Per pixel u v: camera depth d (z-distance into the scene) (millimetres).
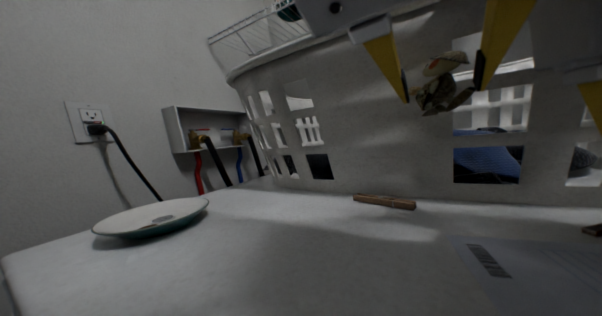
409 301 104
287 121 310
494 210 200
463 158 288
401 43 209
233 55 811
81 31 446
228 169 747
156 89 564
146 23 556
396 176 259
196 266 152
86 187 433
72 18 435
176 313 110
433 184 241
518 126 432
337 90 256
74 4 440
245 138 717
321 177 342
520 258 128
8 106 359
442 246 149
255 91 325
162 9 594
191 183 626
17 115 366
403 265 132
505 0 96
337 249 157
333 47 241
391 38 125
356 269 132
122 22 510
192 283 133
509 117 441
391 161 255
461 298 103
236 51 827
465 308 97
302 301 110
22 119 370
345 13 106
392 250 149
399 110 231
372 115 247
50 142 396
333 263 141
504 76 182
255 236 192
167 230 209
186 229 224
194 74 663
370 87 237
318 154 332
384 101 235
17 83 369
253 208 274
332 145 286
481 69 131
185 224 226
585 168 320
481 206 213
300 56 263
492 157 284
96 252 189
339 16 108
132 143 507
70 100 423
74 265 170
